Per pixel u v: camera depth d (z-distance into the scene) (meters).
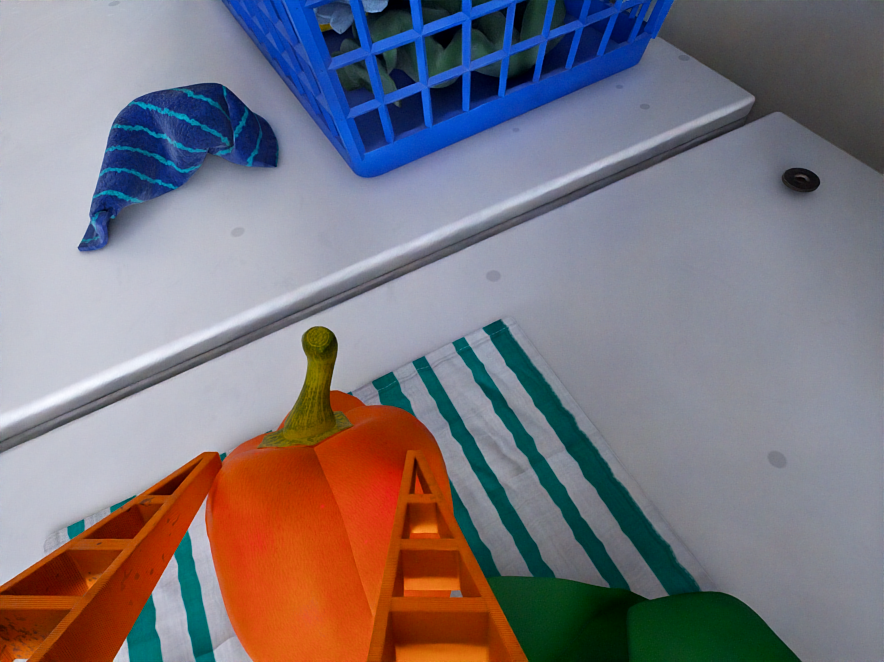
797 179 0.365
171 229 0.384
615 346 0.303
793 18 0.471
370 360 0.309
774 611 0.223
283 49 0.385
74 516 0.266
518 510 0.253
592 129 0.420
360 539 0.126
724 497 0.251
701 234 0.349
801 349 0.295
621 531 0.244
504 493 0.257
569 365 0.298
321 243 0.366
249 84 0.492
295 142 0.436
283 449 0.131
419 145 0.397
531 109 0.435
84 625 0.090
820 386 0.281
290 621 0.117
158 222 0.390
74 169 0.434
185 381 0.308
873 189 0.362
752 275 0.326
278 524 0.116
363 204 0.387
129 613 0.102
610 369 0.295
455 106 0.440
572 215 0.366
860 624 0.219
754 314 0.310
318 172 0.411
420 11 0.305
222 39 0.546
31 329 0.338
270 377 0.306
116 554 0.105
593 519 0.248
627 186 0.380
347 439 0.135
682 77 0.454
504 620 0.085
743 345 0.298
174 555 0.251
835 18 0.441
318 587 0.118
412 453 0.135
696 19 0.561
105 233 0.366
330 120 0.373
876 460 0.257
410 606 0.089
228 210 0.392
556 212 0.369
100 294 0.352
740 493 0.252
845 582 0.228
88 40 0.564
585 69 0.431
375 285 0.374
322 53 0.291
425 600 0.090
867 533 0.238
